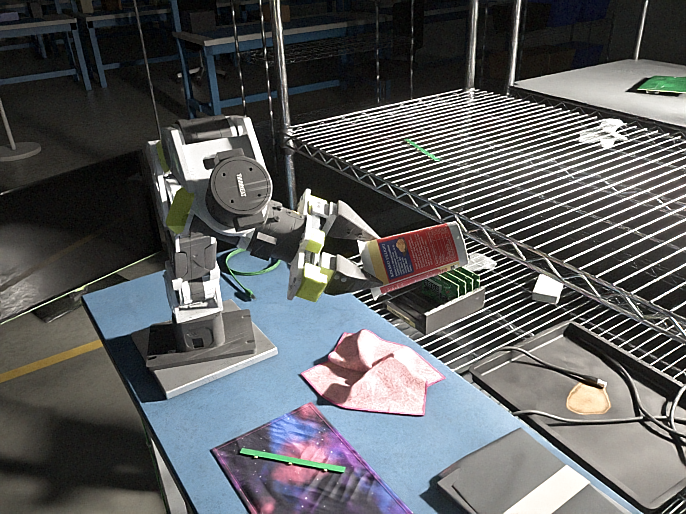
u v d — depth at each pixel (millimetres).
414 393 915
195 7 6570
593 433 1044
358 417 884
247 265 1307
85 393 2263
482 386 1157
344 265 601
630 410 1089
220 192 529
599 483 762
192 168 572
